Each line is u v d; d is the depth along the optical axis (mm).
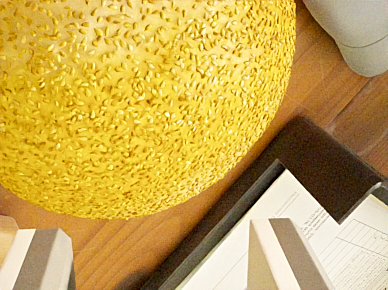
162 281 350
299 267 92
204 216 350
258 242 101
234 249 374
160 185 202
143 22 169
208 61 180
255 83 196
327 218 410
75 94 170
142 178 195
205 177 216
